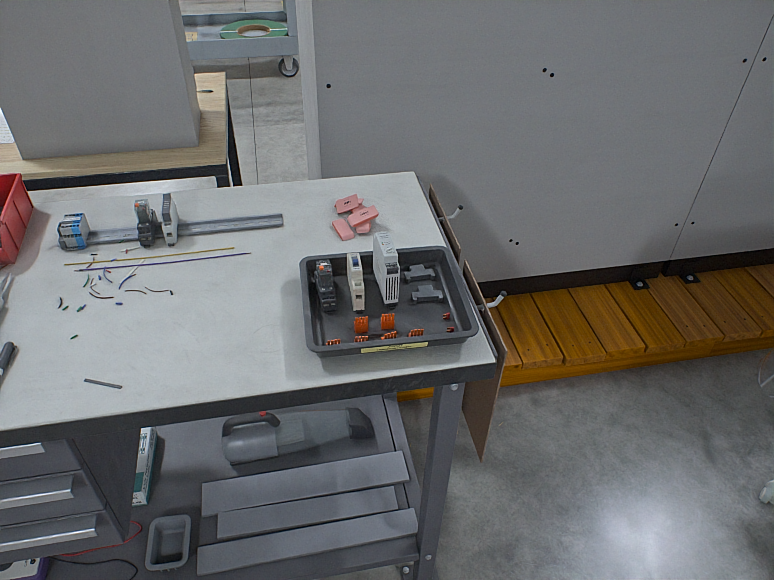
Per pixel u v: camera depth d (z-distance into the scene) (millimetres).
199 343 932
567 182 1865
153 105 1443
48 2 1261
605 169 1860
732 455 1830
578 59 1602
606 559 1589
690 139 1847
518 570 1563
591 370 2036
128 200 1211
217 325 961
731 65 1703
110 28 1315
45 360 901
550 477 1763
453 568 1563
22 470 928
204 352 919
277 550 1376
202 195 1230
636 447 1844
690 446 1851
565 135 1751
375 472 1527
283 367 901
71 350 916
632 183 1918
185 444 1587
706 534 1645
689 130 1824
